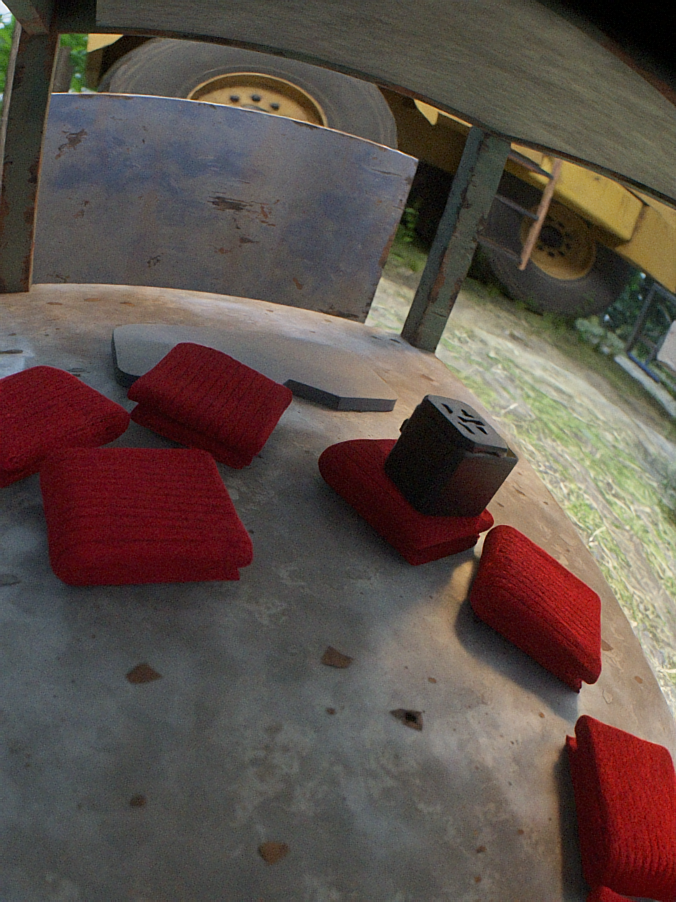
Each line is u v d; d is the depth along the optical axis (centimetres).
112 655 31.6
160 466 34.4
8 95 93.2
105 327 50.7
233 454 39.4
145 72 103.3
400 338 62.5
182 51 90.2
